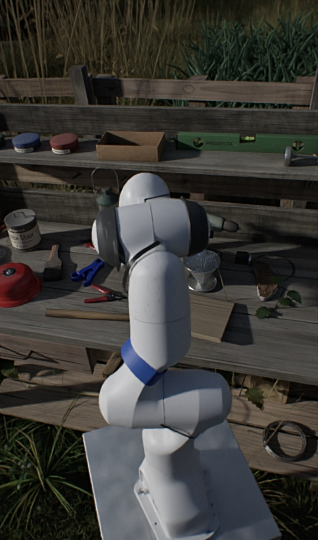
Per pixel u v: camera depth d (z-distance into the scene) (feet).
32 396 6.348
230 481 3.517
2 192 5.953
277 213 5.064
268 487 5.630
